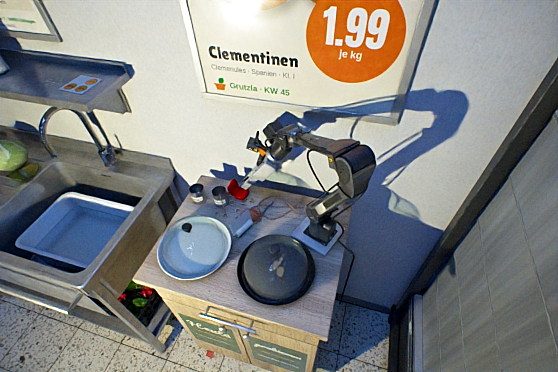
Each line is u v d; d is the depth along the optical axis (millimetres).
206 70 971
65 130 1455
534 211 689
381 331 1756
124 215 1459
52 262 1377
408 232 1258
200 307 1091
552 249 607
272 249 891
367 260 1494
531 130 739
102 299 1150
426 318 1291
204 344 1531
